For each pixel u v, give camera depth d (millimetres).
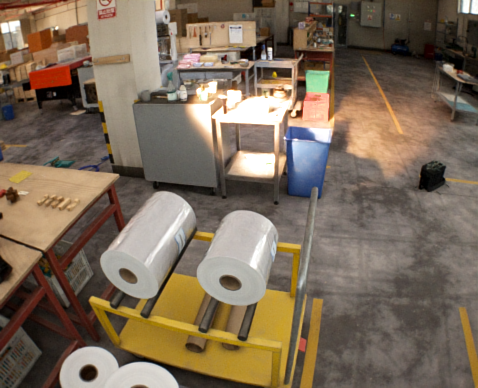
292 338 1145
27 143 4575
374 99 5819
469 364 1454
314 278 2189
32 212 1510
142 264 1215
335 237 2551
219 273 1246
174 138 2826
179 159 2927
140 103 2732
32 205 1568
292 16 11966
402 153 3832
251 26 4776
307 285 2137
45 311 1860
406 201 2943
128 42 2677
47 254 1327
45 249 1273
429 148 3967
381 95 6083
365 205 2912
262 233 1348
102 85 2960
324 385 1501
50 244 1307
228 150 3238
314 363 1627
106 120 3160
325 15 9158
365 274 2192
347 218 2756
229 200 3035
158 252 1301
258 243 1293
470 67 7867
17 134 5037
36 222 1435
